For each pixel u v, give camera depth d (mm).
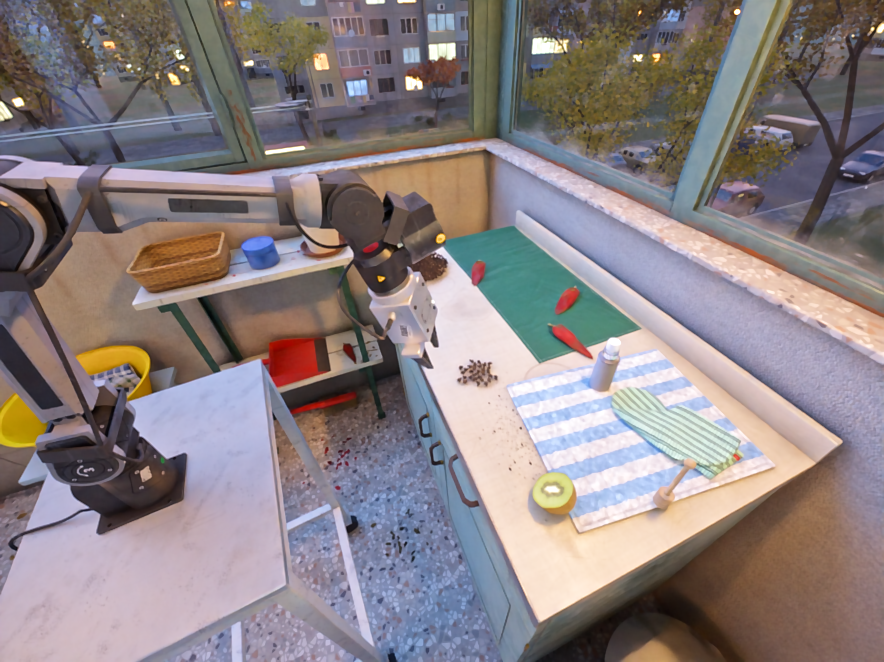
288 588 416
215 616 386
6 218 252
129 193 290
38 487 1362
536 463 539
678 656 737
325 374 1286
